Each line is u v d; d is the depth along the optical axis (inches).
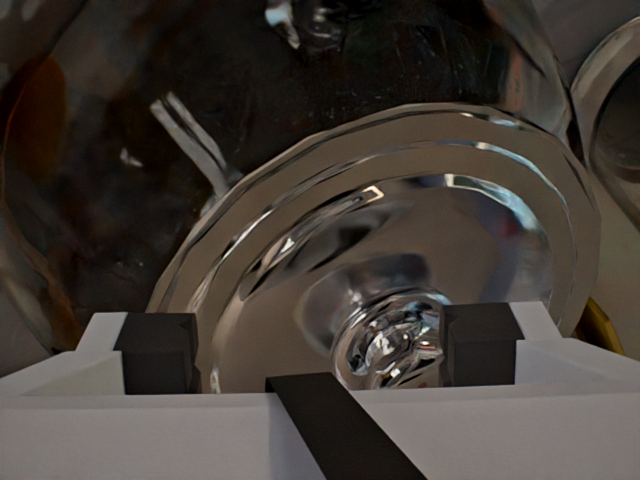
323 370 7.93
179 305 7.29
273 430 3.92
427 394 4.21
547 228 8.14
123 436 3.89
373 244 7.41
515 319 5.87
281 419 4.00
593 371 5.09
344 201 7.21
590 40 13.41
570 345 5.46
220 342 7.48
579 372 5.18
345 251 7.36
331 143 6.99
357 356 7.82
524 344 5.52
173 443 3.83
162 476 3.61
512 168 7.65
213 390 7.76
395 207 7.30
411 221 7.42
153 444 3.83
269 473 3.63
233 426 3.95
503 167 7.61
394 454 3.13
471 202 7.54
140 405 4.14
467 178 7.51
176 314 6.07
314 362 7.84
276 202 7.08
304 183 7.08
